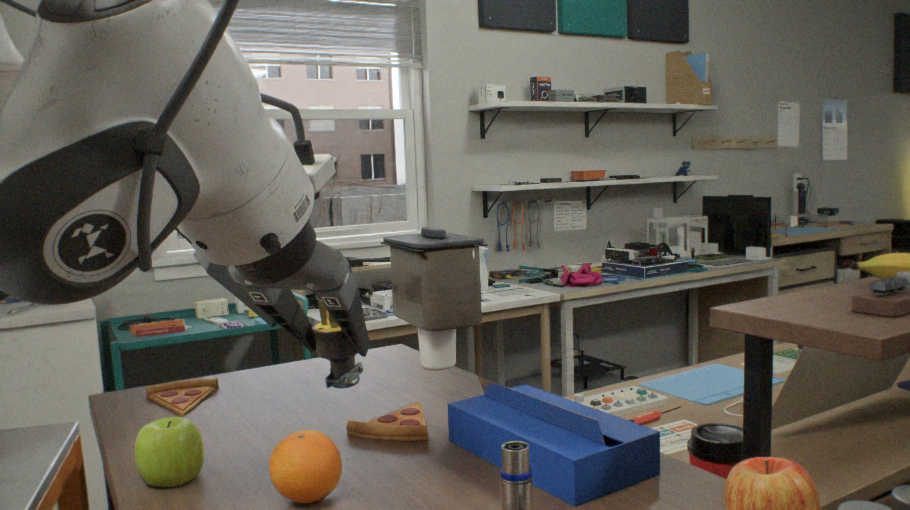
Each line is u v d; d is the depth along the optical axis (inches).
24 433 36.07
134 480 33.27
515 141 139.66
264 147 16.77
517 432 32.33
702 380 63.41
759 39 172.27
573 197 147.85
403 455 35.33
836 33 187.40
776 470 23.64
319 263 20.08
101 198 13.62
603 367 136.21
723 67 166.74
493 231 138.90
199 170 15.64
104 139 13.66
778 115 177.96
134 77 13.73
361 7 123.19
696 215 152.80
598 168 150.49
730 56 167.64
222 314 106.90
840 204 194.18
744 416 33.90
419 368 50.84
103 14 13.13
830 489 41.54
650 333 162.06
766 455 33.71
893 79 202.22
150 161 13.75
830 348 27.31
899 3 201.37
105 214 13.86
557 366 138.22
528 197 142.28
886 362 53.89
